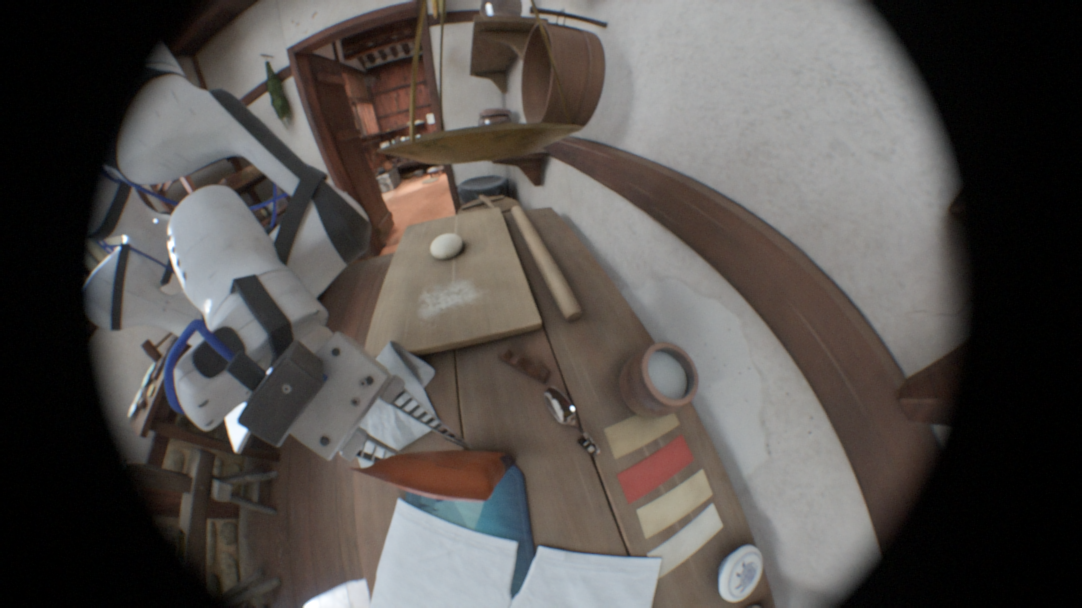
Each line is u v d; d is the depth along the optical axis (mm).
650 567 81
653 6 105
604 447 204
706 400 238
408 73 2531
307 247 128
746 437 154
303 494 359
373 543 94
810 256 88
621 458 191
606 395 254
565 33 173
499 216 555
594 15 199
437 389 261
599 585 76
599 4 170
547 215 631
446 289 355
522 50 420
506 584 82
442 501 153
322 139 836
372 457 101
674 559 81
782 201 106
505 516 146
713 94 126
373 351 261
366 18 382
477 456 112
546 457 200
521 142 100
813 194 71
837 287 63
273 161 80
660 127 226
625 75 233
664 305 327
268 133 65
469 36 712
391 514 130
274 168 83
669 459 179
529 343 317
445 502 152
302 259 127
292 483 371
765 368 144
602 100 318
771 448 111
